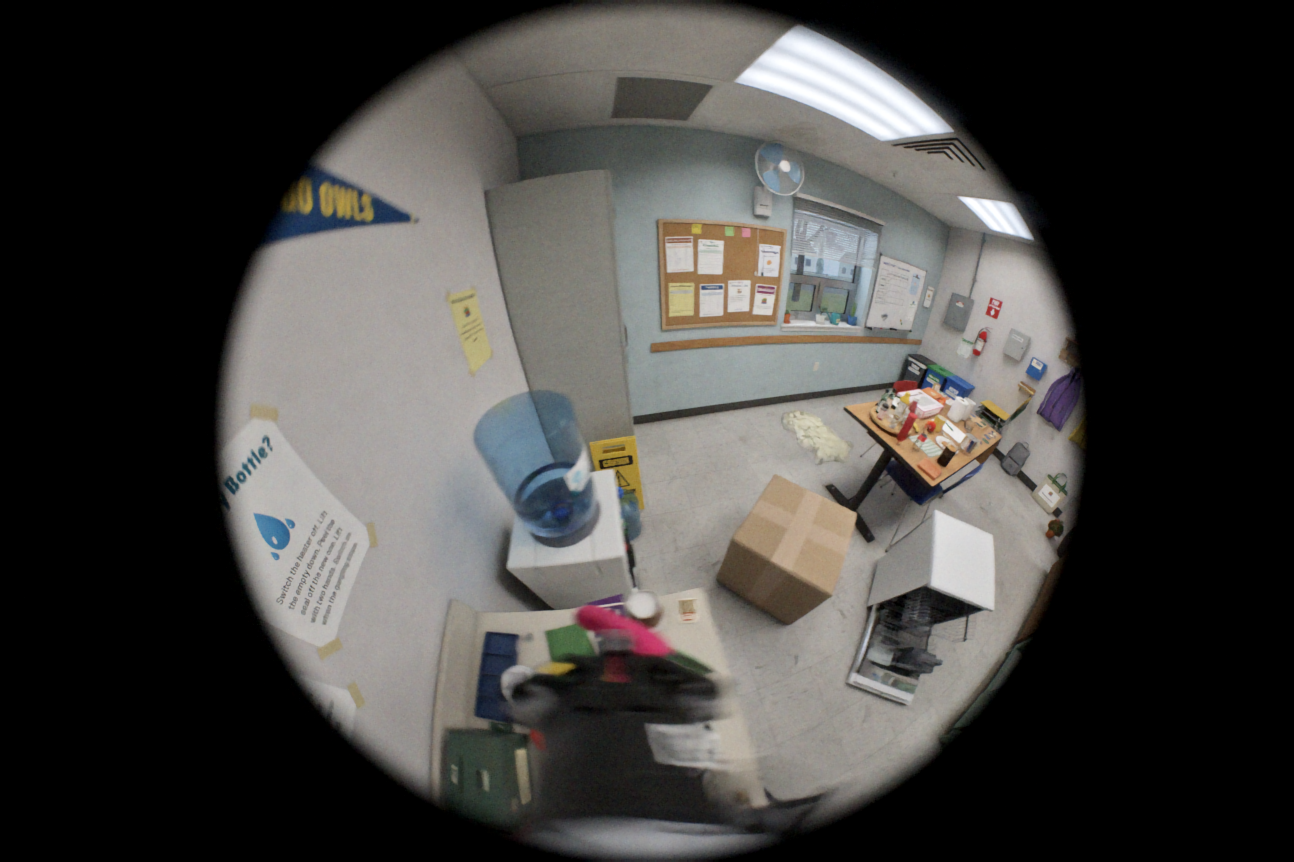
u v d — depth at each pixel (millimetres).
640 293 1939
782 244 1815
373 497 325
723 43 384
